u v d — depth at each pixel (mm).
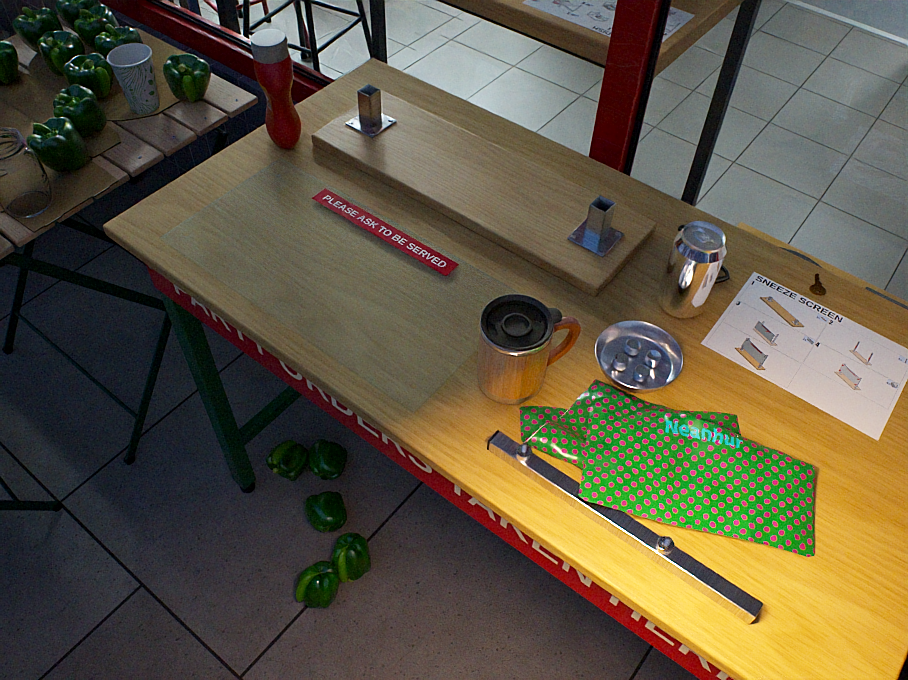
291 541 1671
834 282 1085
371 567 1638
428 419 924
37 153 1268
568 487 847
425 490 1757
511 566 1646
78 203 1276
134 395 1907
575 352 994
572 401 945
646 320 1031
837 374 979
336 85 1372
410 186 1167
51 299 2104
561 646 1539
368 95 1242
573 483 850
